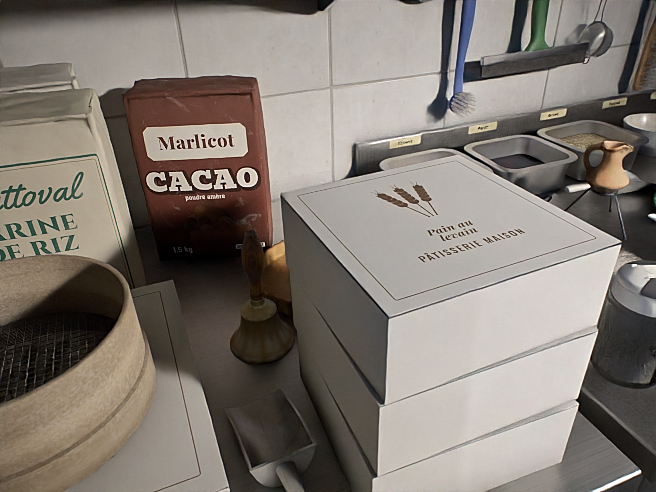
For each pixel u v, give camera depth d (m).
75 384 0.355
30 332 0.513
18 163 0.530
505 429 0.444
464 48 0.962
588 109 1.188
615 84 1.205
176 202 0.775
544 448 0.482
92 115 0.534
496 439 0.446
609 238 0.397
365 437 0.415
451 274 0.362
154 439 0.409
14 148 0.525
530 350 0.410
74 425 0.364
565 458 0.510
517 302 0.374
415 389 0.373
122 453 0.400
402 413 0.381
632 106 1.237
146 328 0.524
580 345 0.430
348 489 0.488
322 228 0.423
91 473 0.386
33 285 0.488
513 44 1.048
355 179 0.503
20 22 0.727
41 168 0.537
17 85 0.629
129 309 0.410
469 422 0.422
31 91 0.643
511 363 0.404
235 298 0.744
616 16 1.113
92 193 0.564
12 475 0.350
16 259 0.472
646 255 0.808
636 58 1.191
